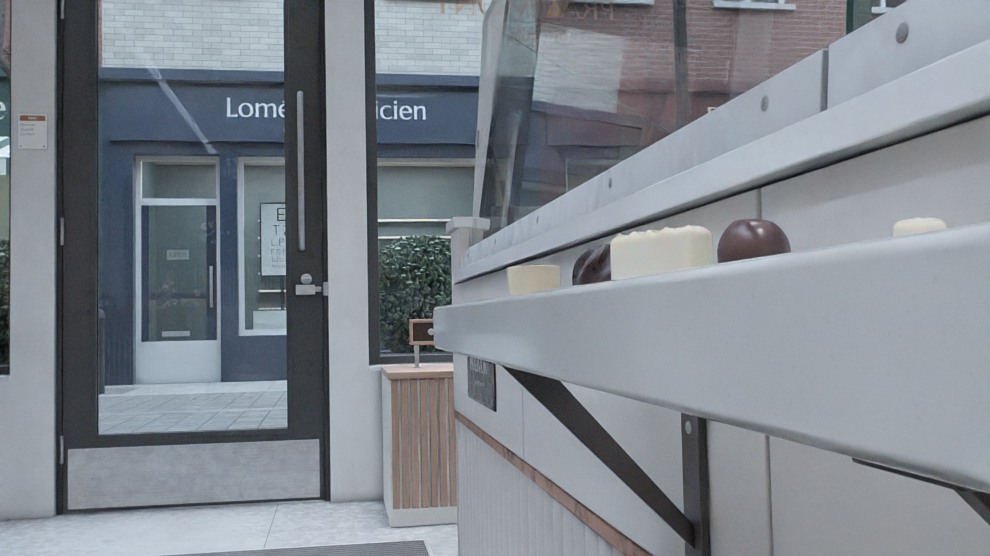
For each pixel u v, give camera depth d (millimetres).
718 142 570
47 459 3435
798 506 462
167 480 3527
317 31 3704
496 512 1374
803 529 458
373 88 3834
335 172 3658
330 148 3659
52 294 3466
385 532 3070
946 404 106
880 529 392
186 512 3464
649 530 685
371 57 3839
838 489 425
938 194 352
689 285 184
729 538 545
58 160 3521
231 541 2987
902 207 374
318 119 3687
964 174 337
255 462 3582
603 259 359
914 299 112
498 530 1340
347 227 3655
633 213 681
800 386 140
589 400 845
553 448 989
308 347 3637
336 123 3668
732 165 510
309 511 3436
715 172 533
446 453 3180
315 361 3639
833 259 131
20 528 3245
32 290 3455
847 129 395
